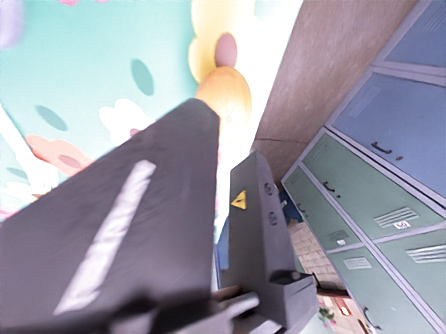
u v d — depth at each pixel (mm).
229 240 67
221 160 243
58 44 110
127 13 102
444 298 475
